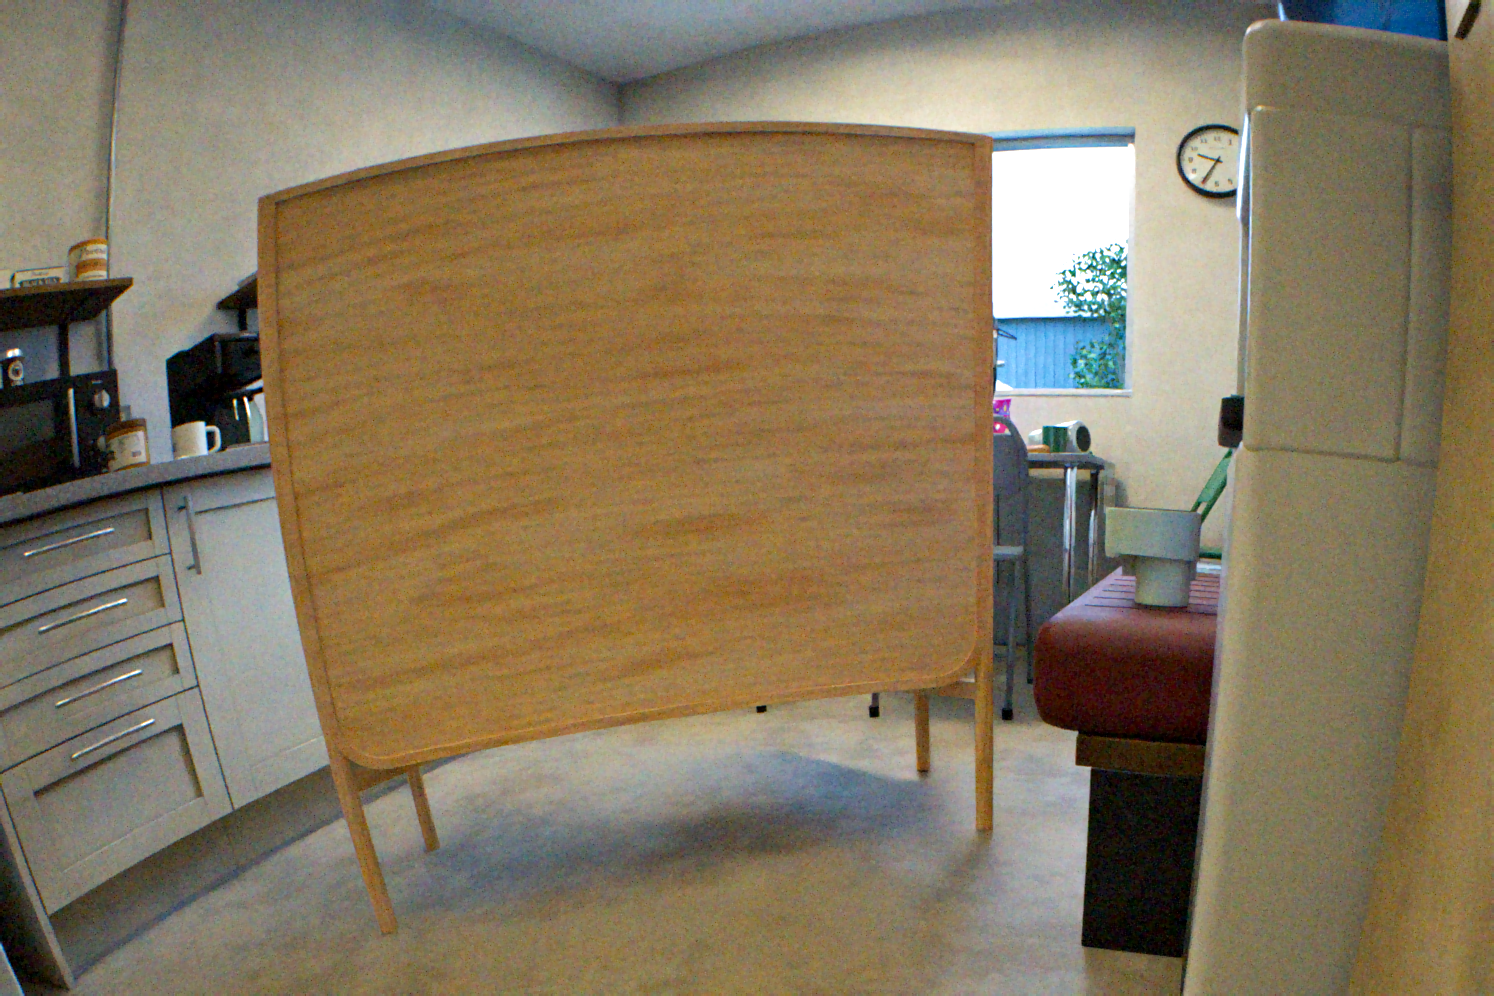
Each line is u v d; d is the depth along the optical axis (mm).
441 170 749
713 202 918
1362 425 504
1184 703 997
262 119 1148
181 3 687
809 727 2266
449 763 2169
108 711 1129
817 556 1255
